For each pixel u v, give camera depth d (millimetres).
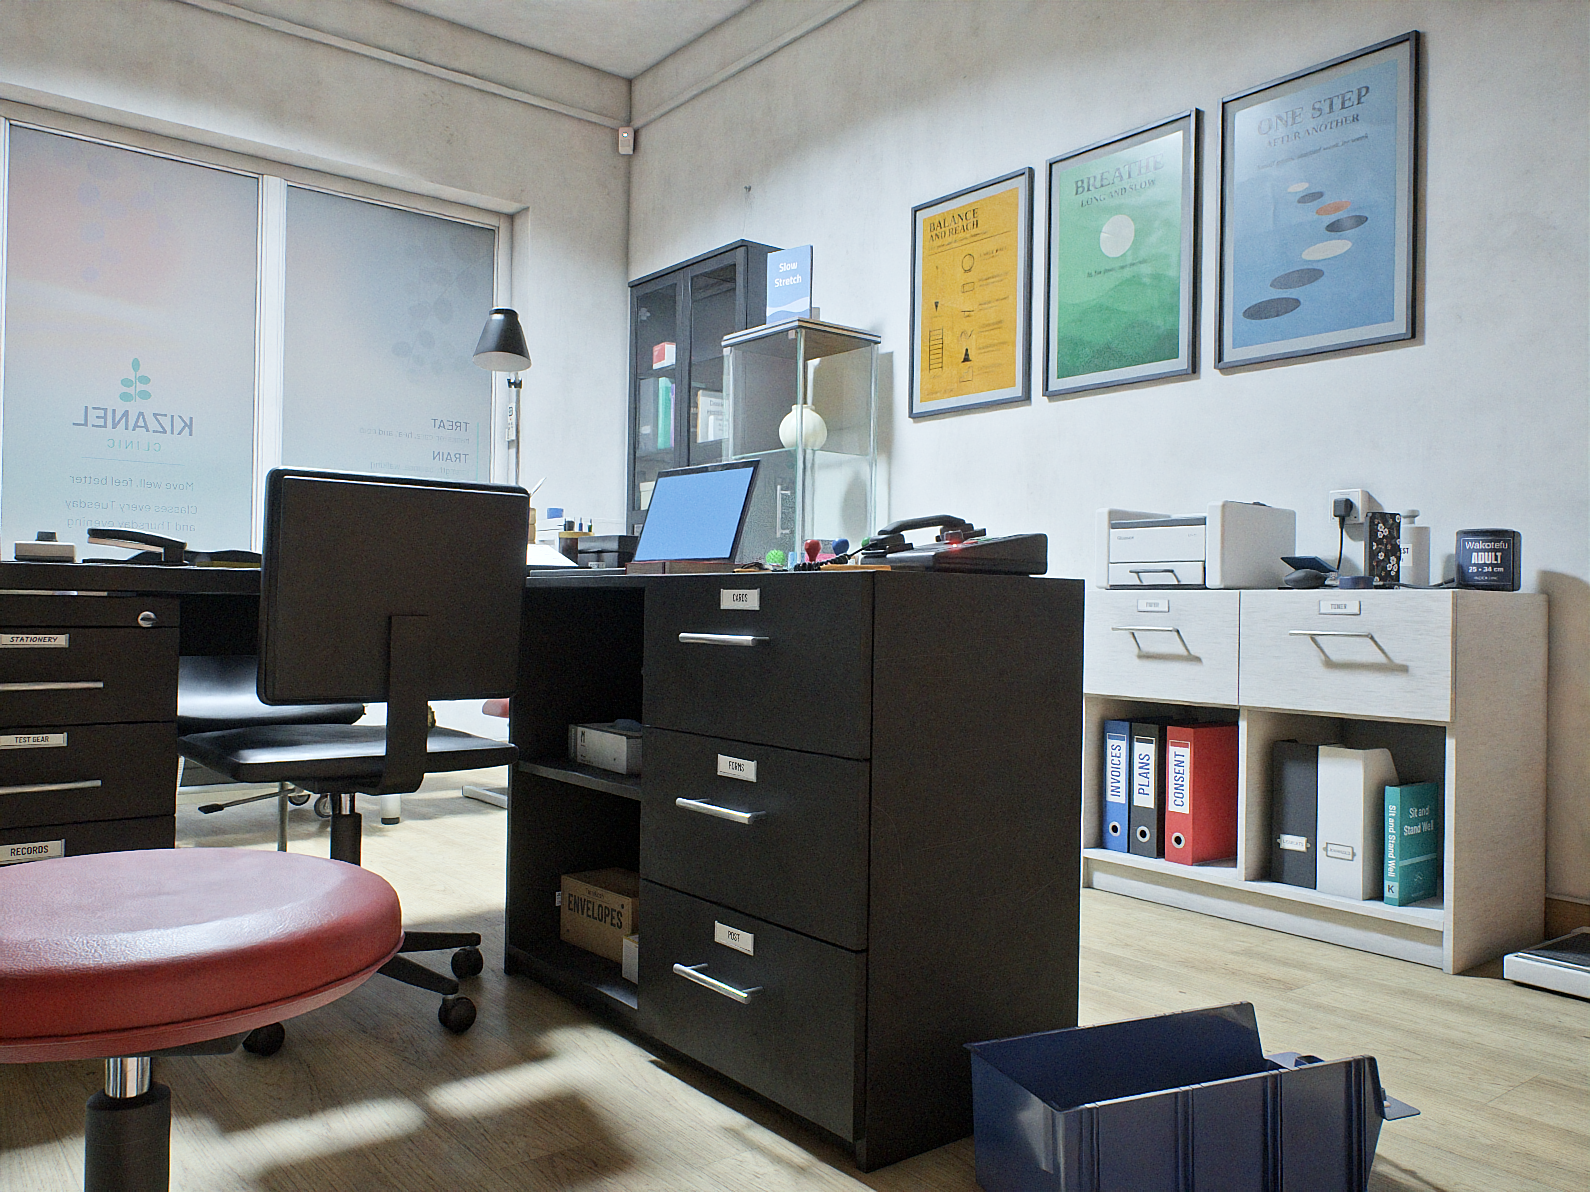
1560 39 2648
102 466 4549
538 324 5428
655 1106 1676
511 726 2261
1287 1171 1390
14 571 1792
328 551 1788
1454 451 2805
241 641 2334
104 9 4373
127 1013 665
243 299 4851
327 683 1804
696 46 5289
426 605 1886
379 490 1825
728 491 2246
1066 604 1712
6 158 4344
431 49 5119
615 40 5317
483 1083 1746
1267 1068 1617
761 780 1628
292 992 724
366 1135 1570
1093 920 2733
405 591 1864
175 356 4700
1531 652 2579
